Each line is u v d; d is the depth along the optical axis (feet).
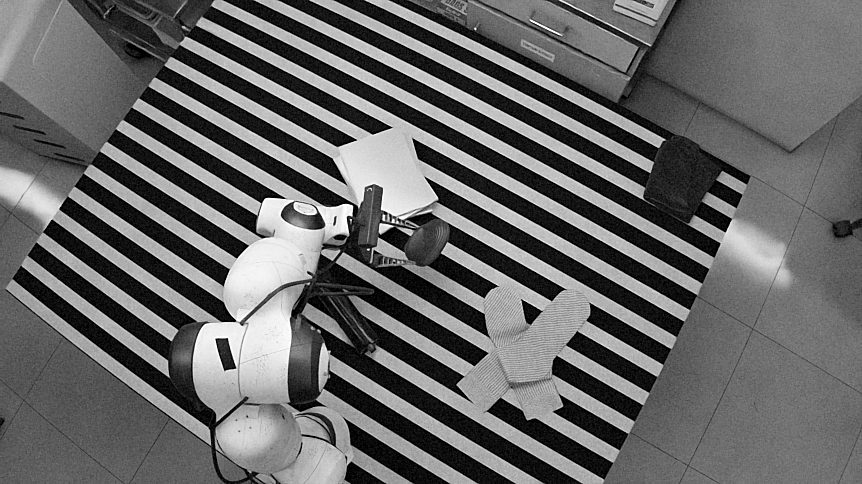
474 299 4.759
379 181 4.873
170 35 7.394
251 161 5.118
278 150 5.135
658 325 4.659
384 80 5.272
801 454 6.928
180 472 7.125
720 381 7.202
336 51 5.364
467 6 6.086
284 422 2.716
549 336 4.651
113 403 7.359
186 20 7.500
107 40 8.749
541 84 5.216
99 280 4.894
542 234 4.875
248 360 2.468
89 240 4.987
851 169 7.849
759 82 7.139
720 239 4.817
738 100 7.668
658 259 4.792
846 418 7.010
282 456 2.774
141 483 7.098
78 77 6.570
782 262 7.552
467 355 4.651
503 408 4.541
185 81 5.345
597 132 5.086
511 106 5.170
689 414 7.117
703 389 7.186
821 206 7.727
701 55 7.342
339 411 4.572
